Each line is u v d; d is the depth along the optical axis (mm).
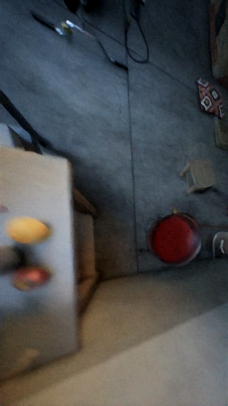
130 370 356
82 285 760
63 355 405
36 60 915
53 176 406
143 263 1255
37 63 917
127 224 1191
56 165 410
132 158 1235
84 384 329
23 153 374
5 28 845
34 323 375
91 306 697
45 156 398
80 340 448
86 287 727
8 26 852
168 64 1467
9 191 358
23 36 886
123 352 413
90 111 1071
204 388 307
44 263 389
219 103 1736
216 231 1775
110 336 481
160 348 420
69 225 422
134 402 288
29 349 369
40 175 391
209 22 1813
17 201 366
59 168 414
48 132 936
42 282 355
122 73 1209
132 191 1223
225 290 797
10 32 856
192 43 1658
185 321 540
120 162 1177
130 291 857
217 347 412
